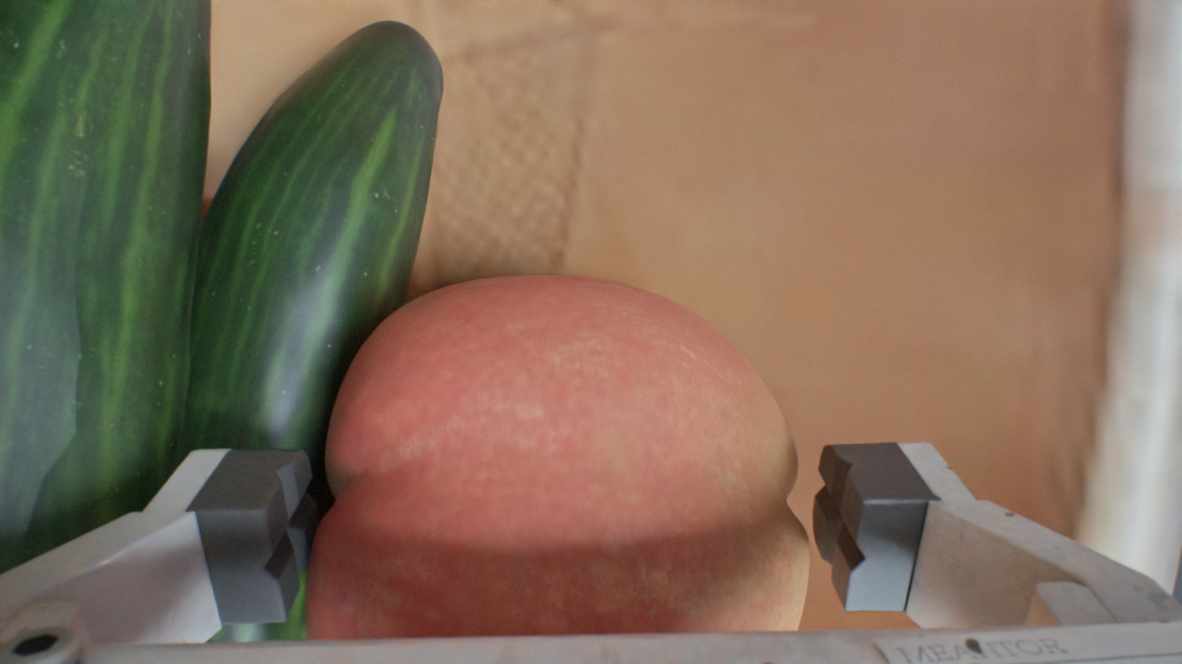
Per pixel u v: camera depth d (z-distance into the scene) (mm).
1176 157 119
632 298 121
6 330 107
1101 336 131
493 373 106
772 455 118
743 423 114
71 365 110
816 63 153
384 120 147
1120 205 125
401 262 149
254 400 132
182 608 100
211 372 133
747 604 104
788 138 161
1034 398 140
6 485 104
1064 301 134
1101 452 132
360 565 100
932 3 136
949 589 102
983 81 135
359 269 140
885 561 106
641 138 175
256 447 132
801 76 155
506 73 177
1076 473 135
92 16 118
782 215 167
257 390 132
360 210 140
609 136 177
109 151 117
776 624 110
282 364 133
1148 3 114
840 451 113
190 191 128
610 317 114
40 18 114
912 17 139
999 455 145
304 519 115
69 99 114
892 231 154
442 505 99
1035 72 129
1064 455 136
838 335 165
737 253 174
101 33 118
